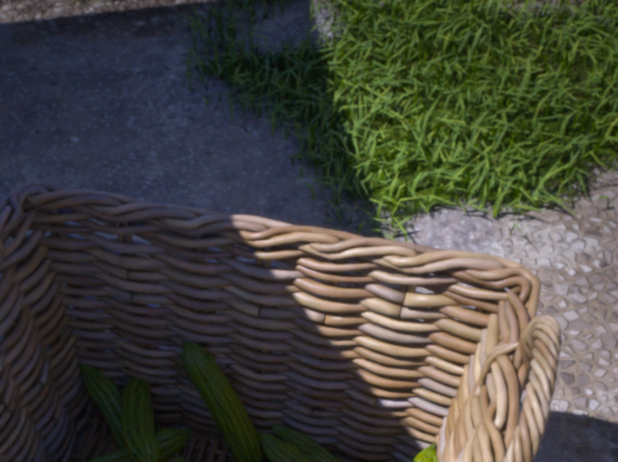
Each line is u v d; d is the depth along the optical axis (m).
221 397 0.917
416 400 0.890
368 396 0.906
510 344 0.679
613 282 1.158
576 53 1.454
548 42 1.476
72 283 0.911
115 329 0.959
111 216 0.826
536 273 1.174
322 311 0.838
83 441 1.046
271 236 0.785
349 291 0.804
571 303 1.141
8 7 1.631
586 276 1.166
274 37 1.528
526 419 0.570
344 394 0.919
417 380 0.868
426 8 1.555
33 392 0.923
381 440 0.950
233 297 0.863
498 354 0.683
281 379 0.930
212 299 0.865
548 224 1.227
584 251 1.193
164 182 1.321
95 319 0.970
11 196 0.836
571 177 1.280
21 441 0.915
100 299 0.931
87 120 1.420
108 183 1.327
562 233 1.215
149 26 1.569
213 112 1.414
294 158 1.338
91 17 1.596
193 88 1.454
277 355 0.905
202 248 0.830
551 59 1.448
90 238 0.863
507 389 0.670
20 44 1.557
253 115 1.404
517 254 1.196
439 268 0.750
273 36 1.530
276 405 0.965
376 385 0.882
